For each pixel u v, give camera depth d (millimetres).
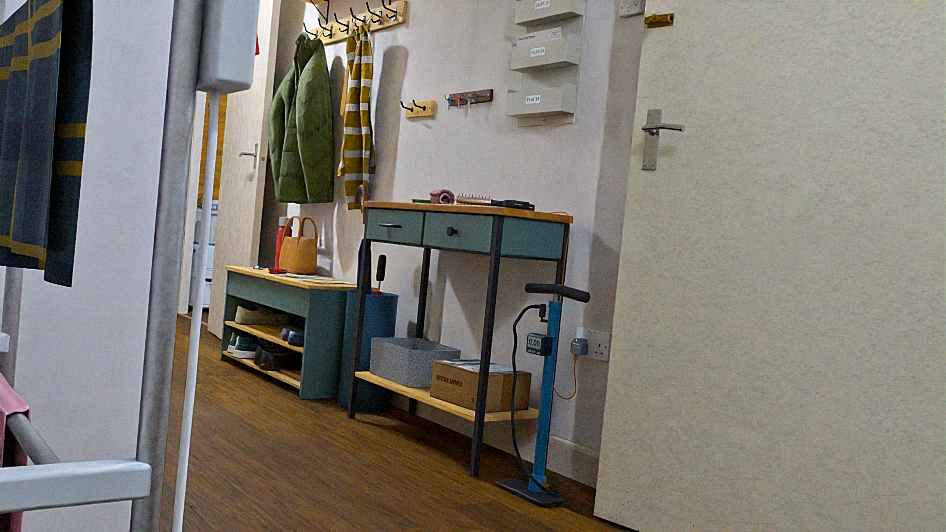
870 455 1768
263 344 3958
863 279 1792
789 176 1910
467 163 3148
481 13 3131
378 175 3661
